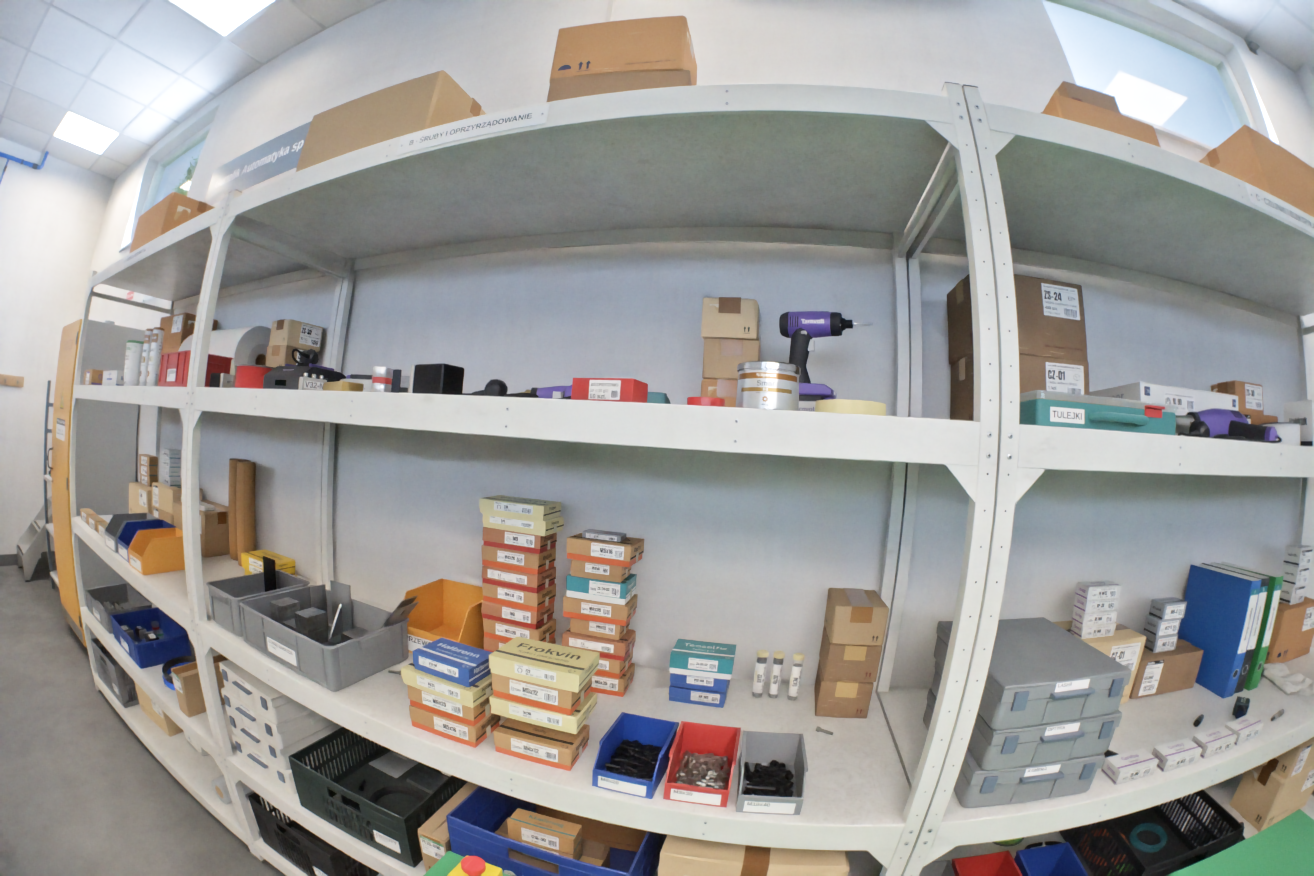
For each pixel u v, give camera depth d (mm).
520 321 1453
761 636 1249
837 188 1012
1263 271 679
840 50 1272
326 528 1542
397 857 838
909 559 1129
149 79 1732
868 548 1201
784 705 1077
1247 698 518
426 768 1248
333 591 1196
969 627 606
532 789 742
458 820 796
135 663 1207
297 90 1880
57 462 1650
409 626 1249
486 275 1491
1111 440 565
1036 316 920
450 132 849
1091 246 967
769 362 755
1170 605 812
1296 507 778
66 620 1729
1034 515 1095
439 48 1641
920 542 1170
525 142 920
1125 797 484
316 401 889
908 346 1158
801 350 1003
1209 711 593
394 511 1527
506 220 1318
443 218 1293
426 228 1359
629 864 971
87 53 1205
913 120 663
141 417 2079
